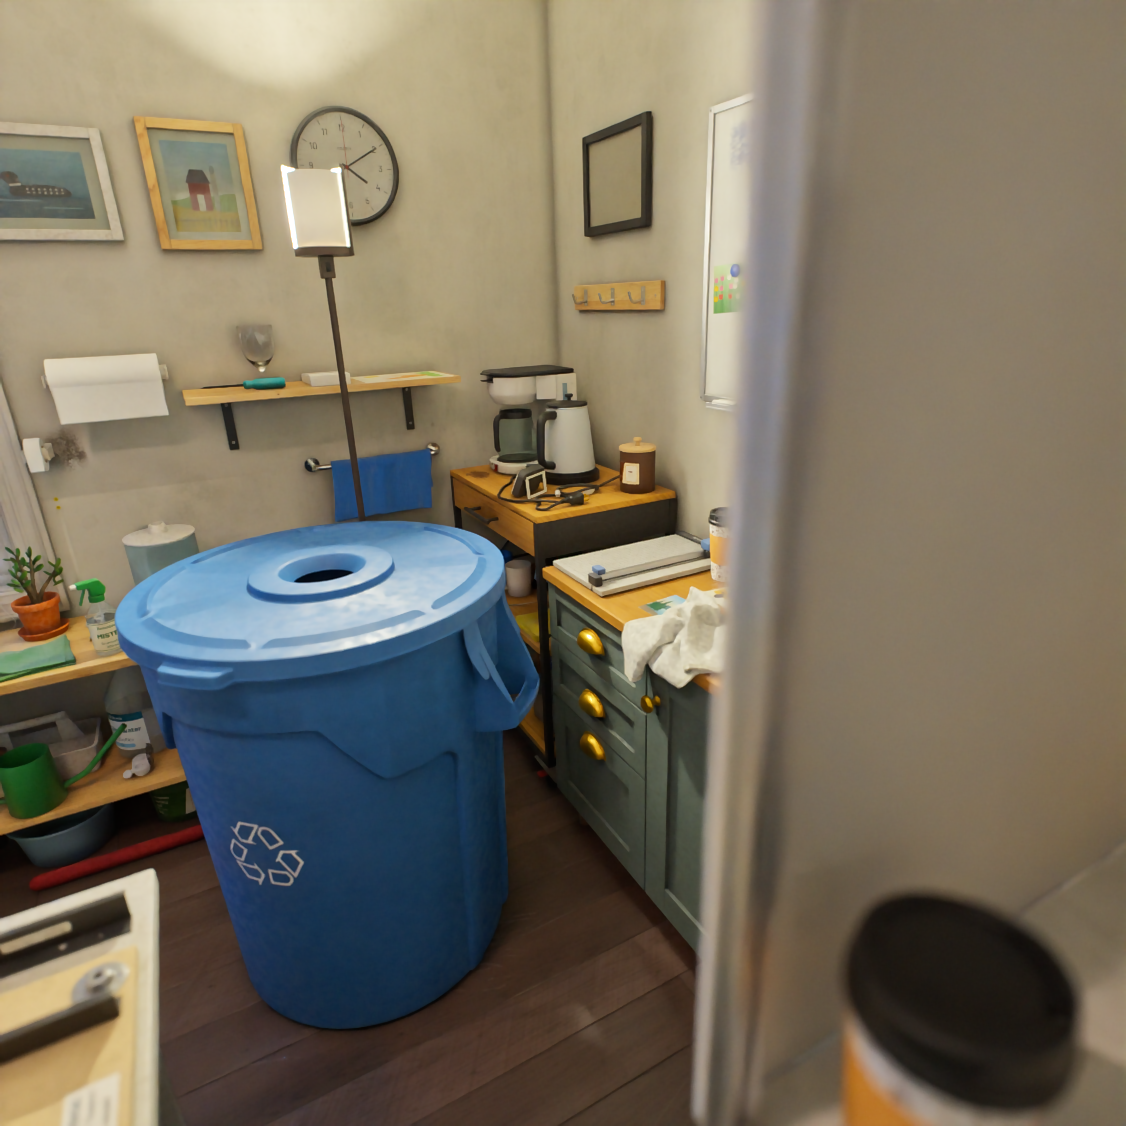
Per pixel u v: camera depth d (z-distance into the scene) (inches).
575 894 66.32
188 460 75.54
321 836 46.96
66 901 32.10
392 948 52.14
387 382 74.64
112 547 74.56
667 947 60.60
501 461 84.66
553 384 81.87
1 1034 24.17
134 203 66.95
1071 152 11.21
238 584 51.57
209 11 65.42
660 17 63.61
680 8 61.23
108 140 64.71
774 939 14.09
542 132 83.10
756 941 12.61
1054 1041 10.15
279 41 68.59
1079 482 14.28
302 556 55.22
